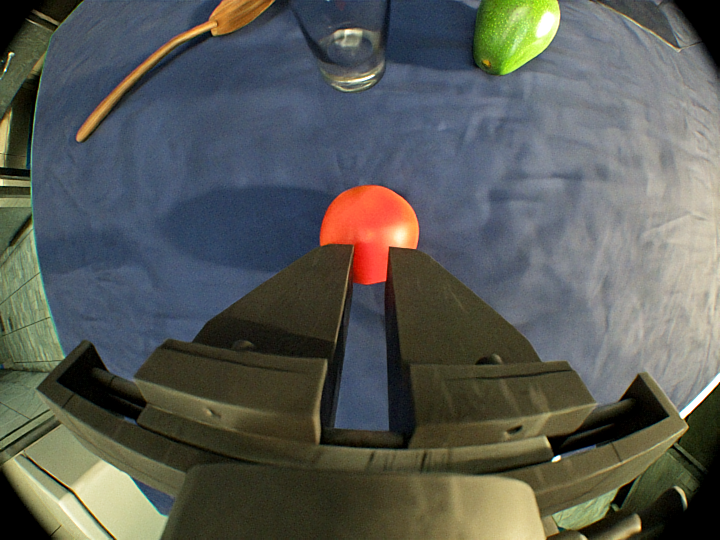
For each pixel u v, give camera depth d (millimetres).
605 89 150
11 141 521
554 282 176
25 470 265
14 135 532
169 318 203
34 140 199
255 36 169
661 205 156
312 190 181
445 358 55
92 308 213
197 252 194
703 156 138
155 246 196
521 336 61
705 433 436
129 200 194
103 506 339
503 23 116
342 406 200
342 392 198
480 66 150
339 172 179
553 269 175
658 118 144
